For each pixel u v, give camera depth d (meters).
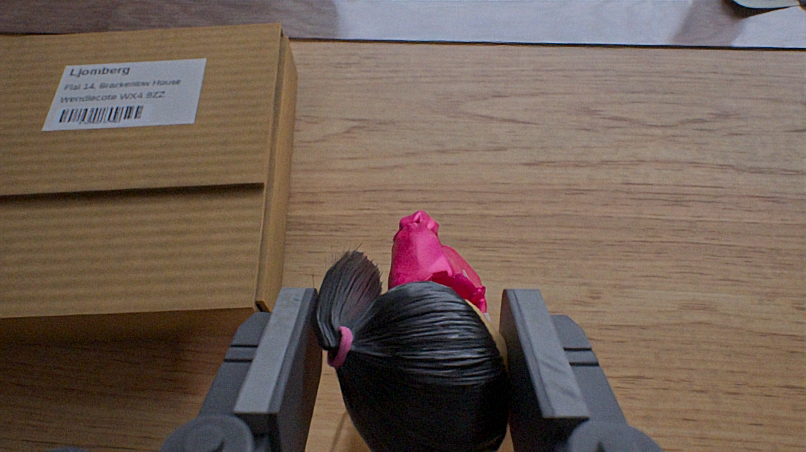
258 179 0.282
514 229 0.307
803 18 0.378
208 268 0.261
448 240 0.306
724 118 0.340
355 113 0.355
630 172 0.323
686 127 0.338
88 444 0.259
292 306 0.104
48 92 0.319
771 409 0.254
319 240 0.309
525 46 0.379
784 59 0.362
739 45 0.368
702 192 0.314
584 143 0.335
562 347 0.092
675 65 0.364
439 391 0.090
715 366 0.265
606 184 0.319
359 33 0.390
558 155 0.331
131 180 0.285
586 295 0.286
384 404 0.093
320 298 0.111
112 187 0.283
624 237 0.302
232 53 0.329
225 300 0.253
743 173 0.319
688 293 0.284
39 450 0.259
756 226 0.302
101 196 0.285
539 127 0.343
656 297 0.284
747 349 0.268
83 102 0.314
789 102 0.344
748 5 0.379
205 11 0.409
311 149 0.342
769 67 0.359
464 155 0.334
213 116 0.305
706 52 0.368
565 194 0.317
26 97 0.318
